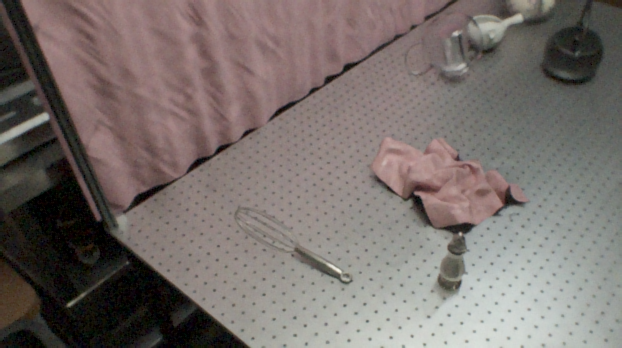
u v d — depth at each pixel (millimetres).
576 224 1091
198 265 1022
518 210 1120
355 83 1458
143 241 1065
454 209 1052
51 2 837
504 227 1090
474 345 900
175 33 1025
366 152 1254
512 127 1318
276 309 952
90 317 1350
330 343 904
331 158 1240
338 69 1486
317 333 921
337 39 1420
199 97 1144
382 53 1569
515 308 951
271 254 1040
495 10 1757
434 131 1309
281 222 1103
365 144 1275
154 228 1090
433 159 1139
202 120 1179
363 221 1100
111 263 1361
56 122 934
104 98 986
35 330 1051
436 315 942
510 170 1208
